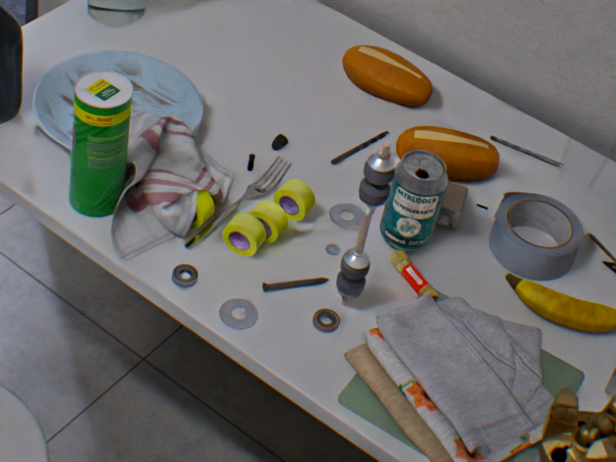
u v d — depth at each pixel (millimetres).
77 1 1823
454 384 1311
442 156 1596
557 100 1752
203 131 1631
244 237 1471
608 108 1705
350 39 1850
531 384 1344
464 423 1265
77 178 1442
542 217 1562
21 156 1539
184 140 1553
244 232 1436
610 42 1661
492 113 1756
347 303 1417
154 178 1478
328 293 1432
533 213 1562
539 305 1433
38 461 1513
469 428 1263
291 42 1821
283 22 1860
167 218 1447
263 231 1451
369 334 1353
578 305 1426
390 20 1877
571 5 1674
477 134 1712
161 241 1455
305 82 1749
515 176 1652
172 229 1456
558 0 1683
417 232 1478
